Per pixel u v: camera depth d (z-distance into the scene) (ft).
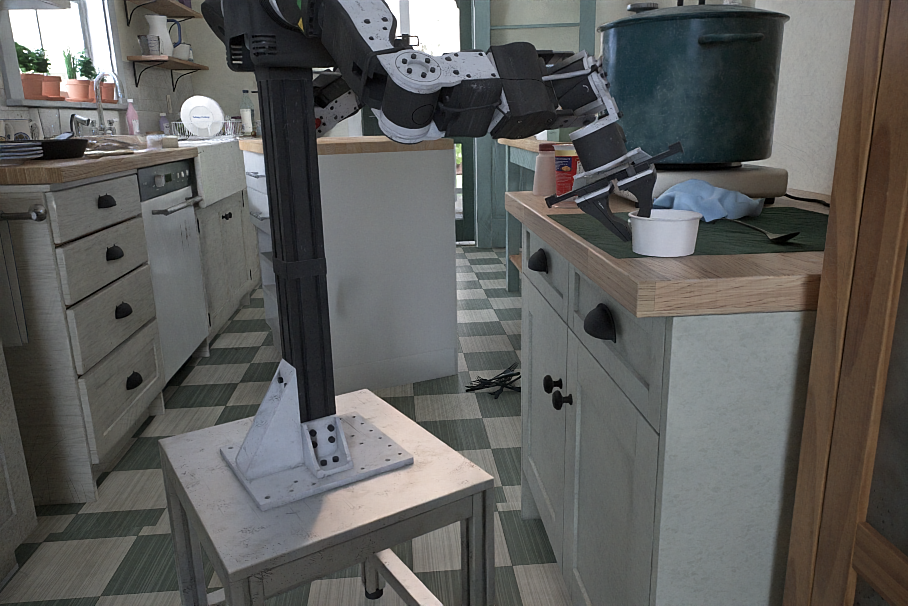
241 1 2.966
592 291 3.489
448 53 2.448
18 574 5.314
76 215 6.005
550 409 4.631
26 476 5.174
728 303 2.398
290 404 3.488
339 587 5.075
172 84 14.902
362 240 8.198
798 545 2.454
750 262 2.604
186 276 9.056
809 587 2.401
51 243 5.687
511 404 8.208
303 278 3.385
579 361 3.706
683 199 3.593
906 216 1.892
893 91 1.900
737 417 2.516
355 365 8.526
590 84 2.633
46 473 6.189
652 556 2.725
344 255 8.142
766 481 2.596
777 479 2.598
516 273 13.343
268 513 3.216
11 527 4.958
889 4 1.910
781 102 5.095
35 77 9.107
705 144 3.979
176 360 8.518
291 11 2.691
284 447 3.520
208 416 8.063
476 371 9.292
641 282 2.353
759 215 3.730
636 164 2.751
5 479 4.952
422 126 2.458
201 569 4.163
